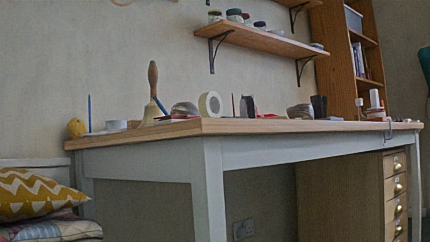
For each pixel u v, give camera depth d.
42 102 1.092
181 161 0.727
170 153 0.755
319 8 2.247
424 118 2.568
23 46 1.060
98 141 0.920
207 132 0.631
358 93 2.632
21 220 0.656
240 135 0.748
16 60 1.040
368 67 2.569
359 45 2.312
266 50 1.910
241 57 1.800
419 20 2.583
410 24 2.646
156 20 1.457
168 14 1.505
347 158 1.591
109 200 1.220
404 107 2.700
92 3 1.256
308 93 2.207
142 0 1.417
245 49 1.830
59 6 1.161
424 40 2.559
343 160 1.606
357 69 2.213
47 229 0.596
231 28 1.529
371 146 1.235
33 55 1.083
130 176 0.876
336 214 1.618
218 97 0.708
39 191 0.619
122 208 1.252
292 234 1.936
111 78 1.285
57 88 1.135
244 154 0.749
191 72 1.559
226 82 1.703
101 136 0.907
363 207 1.516
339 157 1.622
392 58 2.779
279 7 2.107
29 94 1.063
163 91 1.444
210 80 1.632
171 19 1.514
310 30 2.335
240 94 1.761
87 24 1.235
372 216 1.480
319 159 1.703
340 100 2.139
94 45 1.249
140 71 1.377
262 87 1.888
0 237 0.527
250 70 1.837
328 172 1.663
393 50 2.770
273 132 0.763
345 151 1.076
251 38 1.686
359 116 2.055
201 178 0.664
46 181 0.672
